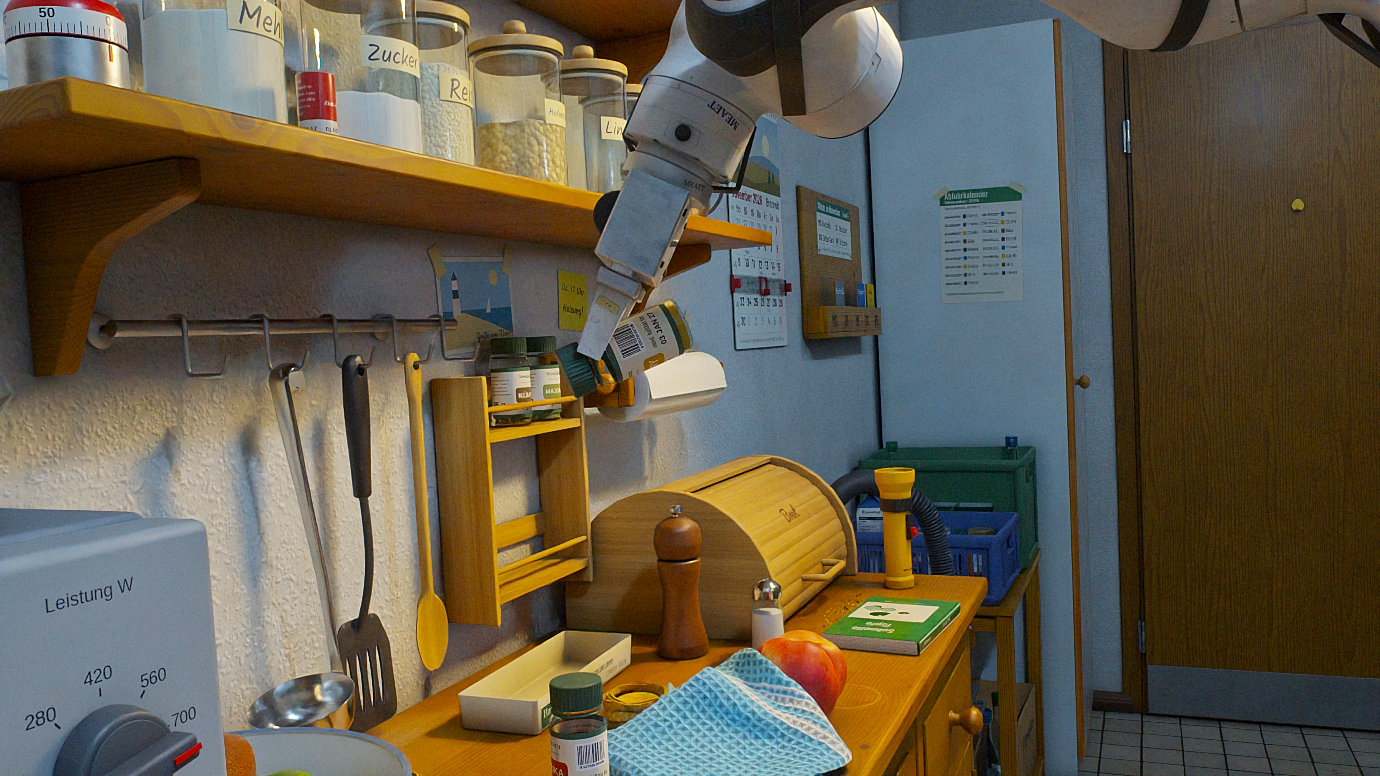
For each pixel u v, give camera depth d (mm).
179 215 835
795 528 1383
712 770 829
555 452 1303
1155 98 3107
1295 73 2960
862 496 2664
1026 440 2798
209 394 858
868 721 962
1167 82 3091
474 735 979
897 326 2913
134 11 801
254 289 905
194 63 703
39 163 649
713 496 1316
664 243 754
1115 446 3242
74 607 336
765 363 2111
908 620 1230
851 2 636
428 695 1107
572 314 1404
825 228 2488
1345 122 2921
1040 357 2770
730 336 1938
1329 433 2989
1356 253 2932
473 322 1197
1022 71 2739
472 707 987
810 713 881
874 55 715
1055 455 2772
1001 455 2804
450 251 1163
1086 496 3161
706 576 1252
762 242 1495
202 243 855
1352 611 2995
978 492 2557
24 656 320
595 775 793
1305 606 3042
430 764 914
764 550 1264
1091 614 3303
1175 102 3087
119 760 335
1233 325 3067
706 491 1335
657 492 1269
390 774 722
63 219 696
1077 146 3226
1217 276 3075
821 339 2479
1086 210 3229
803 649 938
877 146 2900
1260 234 3023
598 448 1463
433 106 942
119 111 556
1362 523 2971
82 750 327
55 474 734
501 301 1250
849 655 1163
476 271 1205
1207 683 3158
